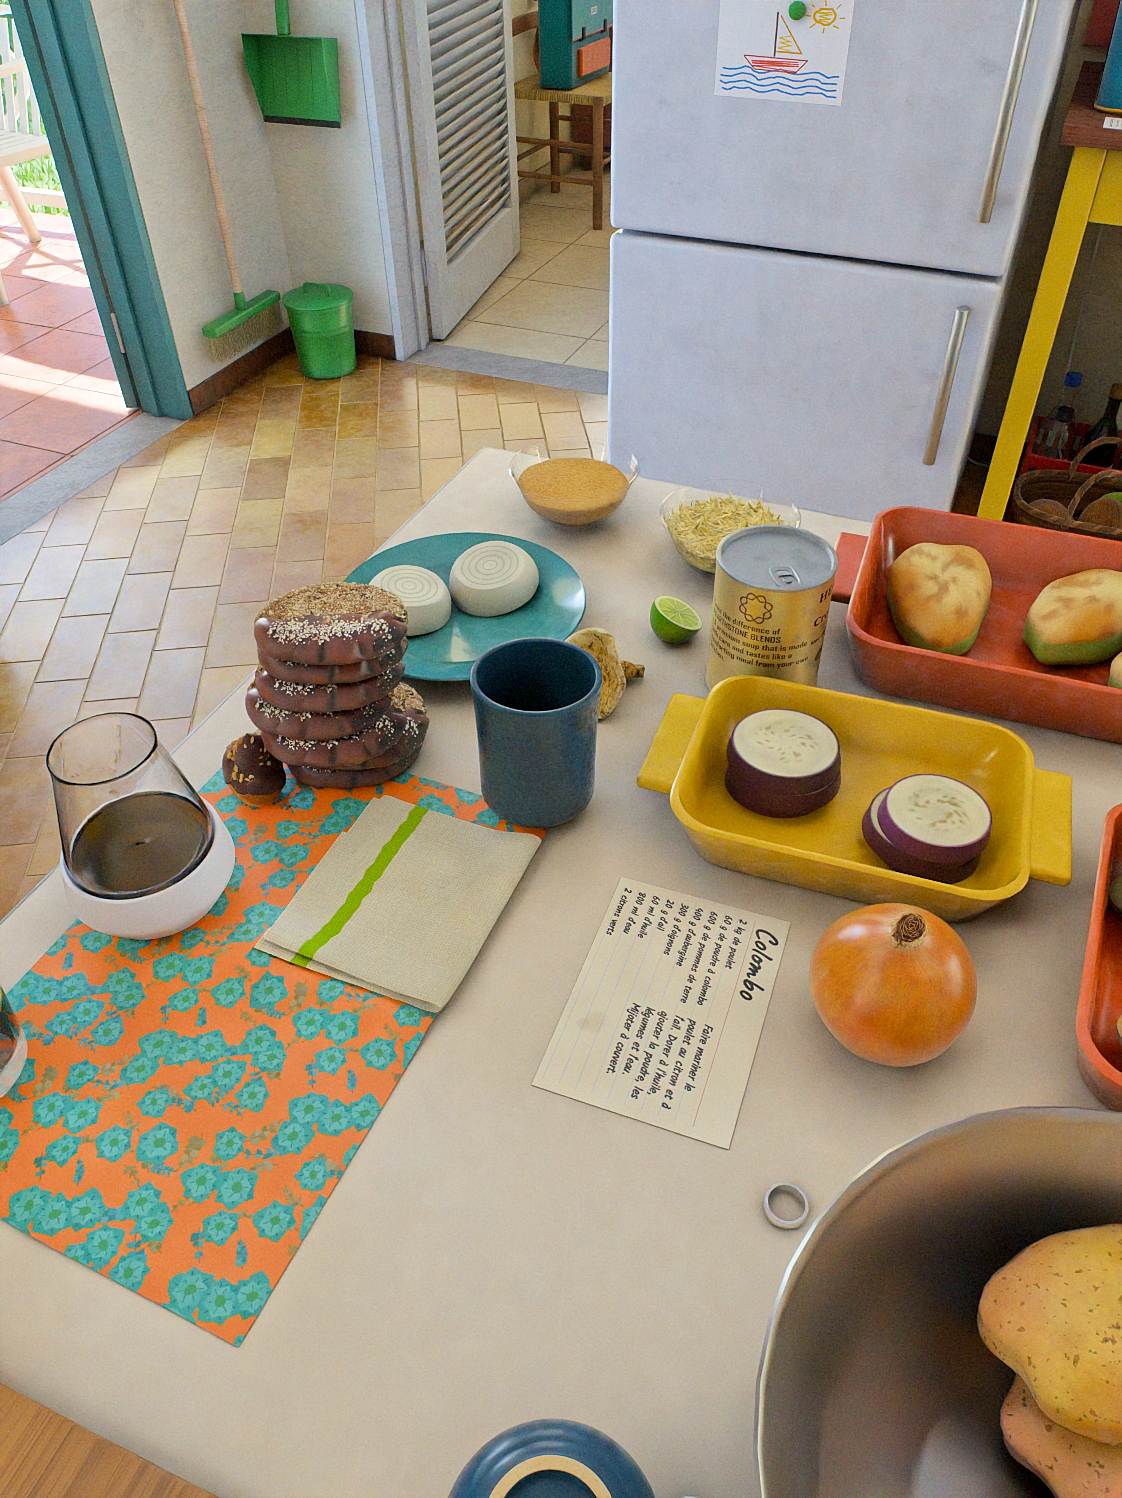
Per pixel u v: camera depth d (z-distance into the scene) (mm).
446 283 3192
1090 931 572
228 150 2755
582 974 608
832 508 2132
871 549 834
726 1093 553
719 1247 495
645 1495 342
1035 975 604
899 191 1727
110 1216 507
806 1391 399
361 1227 504
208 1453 435
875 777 714
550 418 2858
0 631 2181
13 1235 502
